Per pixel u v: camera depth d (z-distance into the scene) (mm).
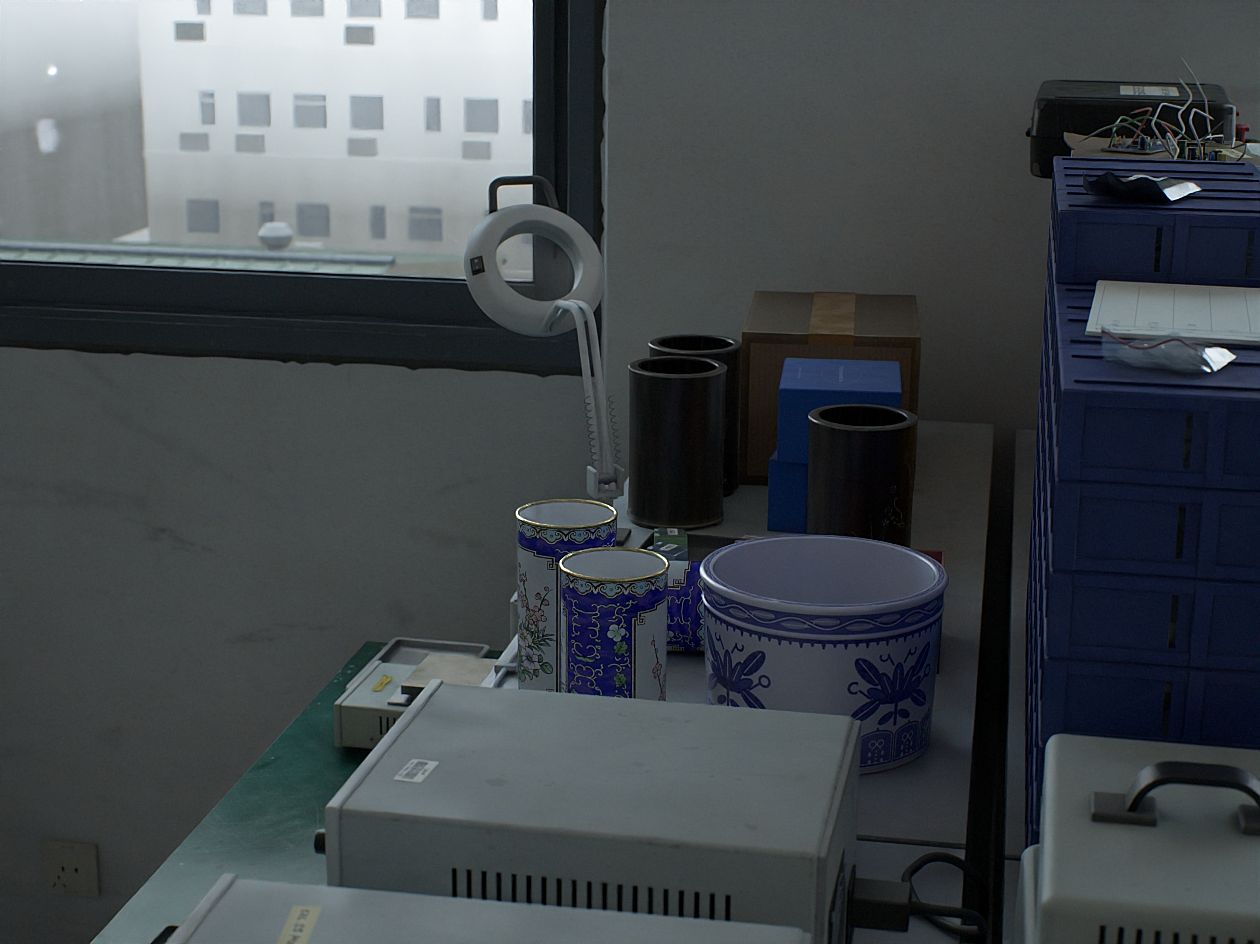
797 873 1075
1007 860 1410
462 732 1224
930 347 2617
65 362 2951
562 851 1098
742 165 2603
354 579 2955
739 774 1168
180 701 3052
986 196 2559
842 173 2583
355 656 2764
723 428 2145
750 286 2639
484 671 2472
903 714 1538
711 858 1082
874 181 2579
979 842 2769
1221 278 1454
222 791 3076
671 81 2593
